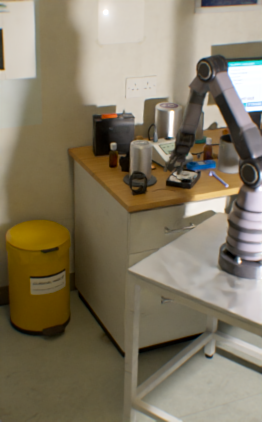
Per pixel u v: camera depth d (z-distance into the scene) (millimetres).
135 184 2893
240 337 3276
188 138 2549
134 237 2837
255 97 3328
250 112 3342
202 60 2370
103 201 3014
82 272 3401
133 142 2881
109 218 2982
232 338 3033
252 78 3297
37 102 3124
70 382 2961
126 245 2860
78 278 3469
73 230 3456
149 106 3366
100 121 3104
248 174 2337
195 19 3289
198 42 3342
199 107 2480
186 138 2548
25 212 3312
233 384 2980
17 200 3272
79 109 3224
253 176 2325
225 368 3073
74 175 3293
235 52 3445
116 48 3184
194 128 2527
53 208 3365
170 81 3360
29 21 2844
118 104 3295
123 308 2994
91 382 2965
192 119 2506
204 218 2945
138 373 3026
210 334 3055
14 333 3253
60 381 2965
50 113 3174
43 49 3048
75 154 3189
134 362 2603
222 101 2362
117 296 3035
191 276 2425
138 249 2868
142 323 3026
